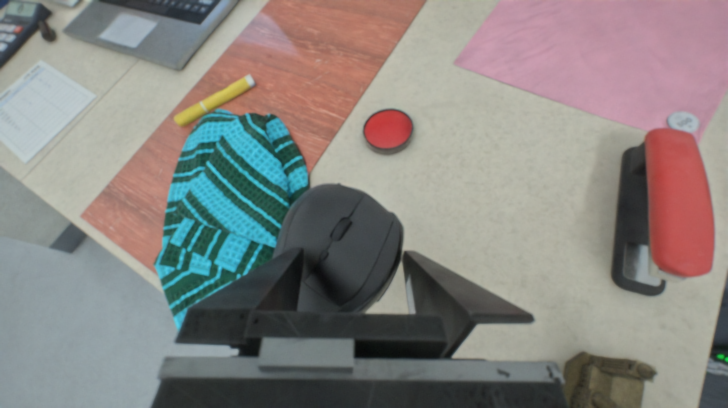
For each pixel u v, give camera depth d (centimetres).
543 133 33.4
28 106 52.2
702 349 23.9
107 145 45.1
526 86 36.0
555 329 26.1
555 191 30.7
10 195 105.9
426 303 13.0
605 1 38.8
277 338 7.5
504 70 37.5
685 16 35.8
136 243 37.1
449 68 39.2
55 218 120.1
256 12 51.2
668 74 33.4
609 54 35.7
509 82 36.7
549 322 26.4
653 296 25.4
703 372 23.4
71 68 54.5
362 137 37.5
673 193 23.3
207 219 32.8
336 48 44.1
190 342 7.8
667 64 33.9
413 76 39.8
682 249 21.6
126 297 117.6
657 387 23.5
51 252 132.7
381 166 35.4
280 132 37.0
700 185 23.3
